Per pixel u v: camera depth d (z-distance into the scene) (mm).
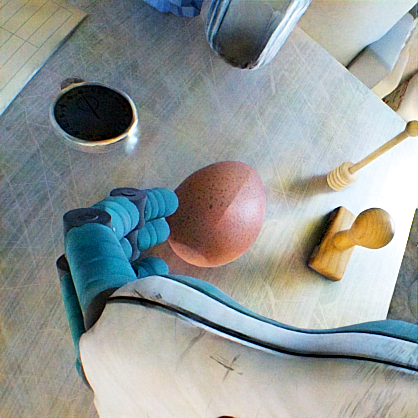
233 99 273
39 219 175
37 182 178
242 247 204
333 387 68
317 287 279
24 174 174
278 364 72
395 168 373
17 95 178
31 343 160
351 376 69
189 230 182
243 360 71
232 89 274
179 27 256
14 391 149
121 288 76
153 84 234
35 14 187
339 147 331
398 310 1513
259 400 68
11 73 174
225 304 81
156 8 244
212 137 254
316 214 296
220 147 256
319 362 72
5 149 170
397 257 342
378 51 605
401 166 380
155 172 223
